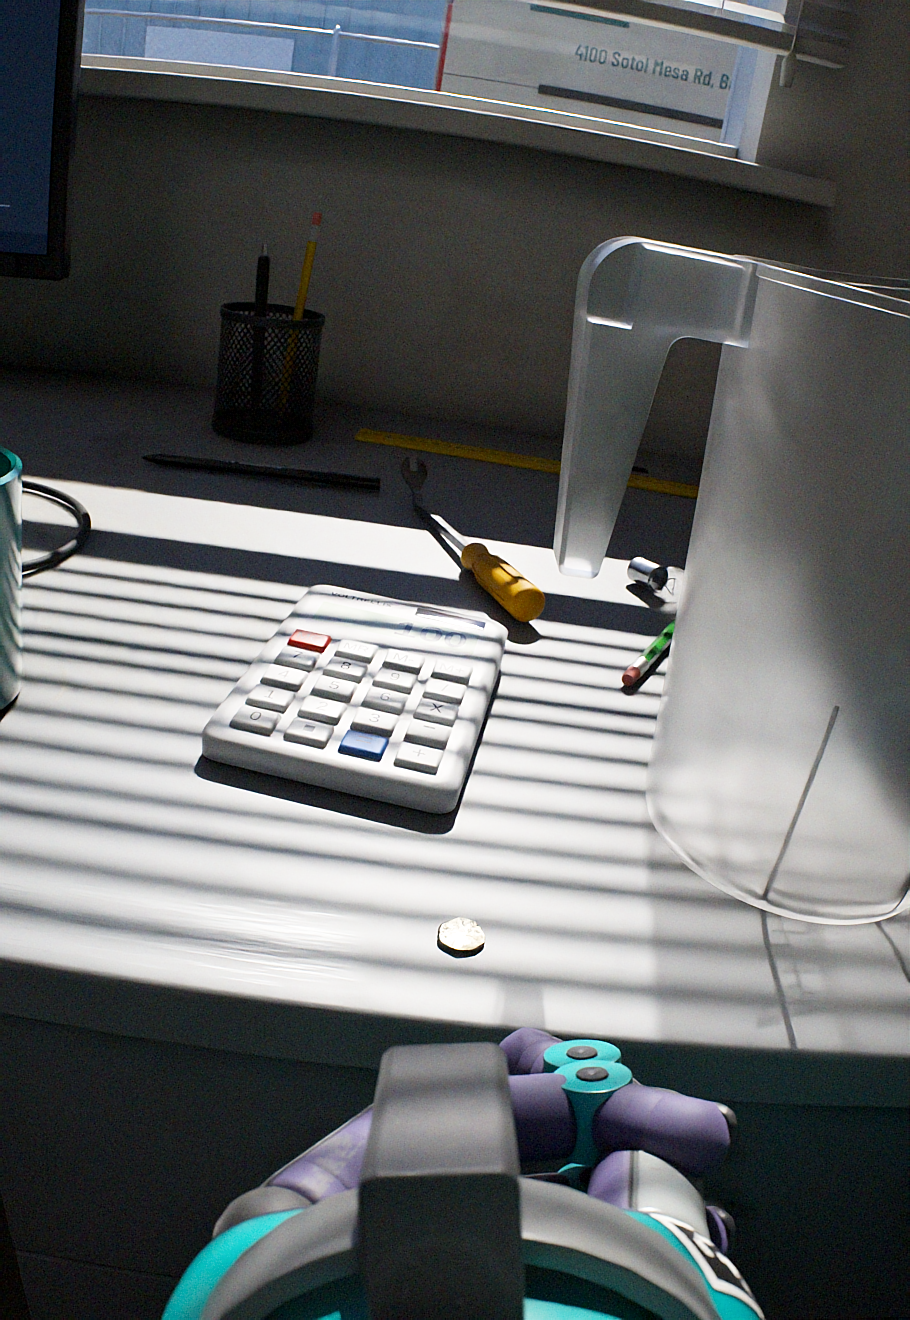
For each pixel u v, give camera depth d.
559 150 0.796
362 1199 0.083
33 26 0.615
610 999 0.299
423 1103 0.098
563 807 0.389
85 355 0.927
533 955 0.312
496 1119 0.093
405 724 0.400
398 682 0.422
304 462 0.748
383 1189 0.083
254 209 0.868
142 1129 0.336
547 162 0.848
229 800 0.361
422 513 0.667
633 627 0.559
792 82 0.753
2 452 0.377
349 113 0.784
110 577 0.516
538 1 0.756
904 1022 0.303
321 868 0.335
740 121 0.896
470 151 0.845
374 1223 0.083
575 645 0.526
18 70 0.627
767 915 0.346
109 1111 0.332
